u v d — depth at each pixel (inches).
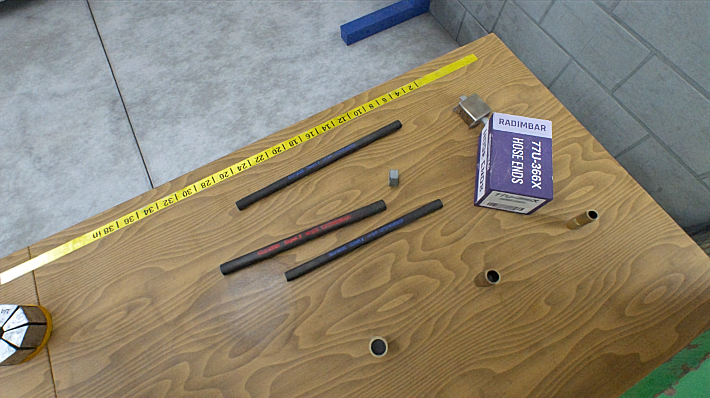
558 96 56.53
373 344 18.96
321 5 78.49
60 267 22.08
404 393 19.16
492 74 27.75
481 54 28.57
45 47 74.43
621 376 19.37
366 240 21.93
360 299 21.13
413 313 20.78
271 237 22.70
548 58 54.86
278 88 69.50
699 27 36.31
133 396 19.24
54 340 20.41
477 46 28.91
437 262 21.95
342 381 19.42
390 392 19.19
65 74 71.48
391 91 27.18
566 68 52.80
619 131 49.84
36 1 79.97
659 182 48.06
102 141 65.11
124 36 75.43
